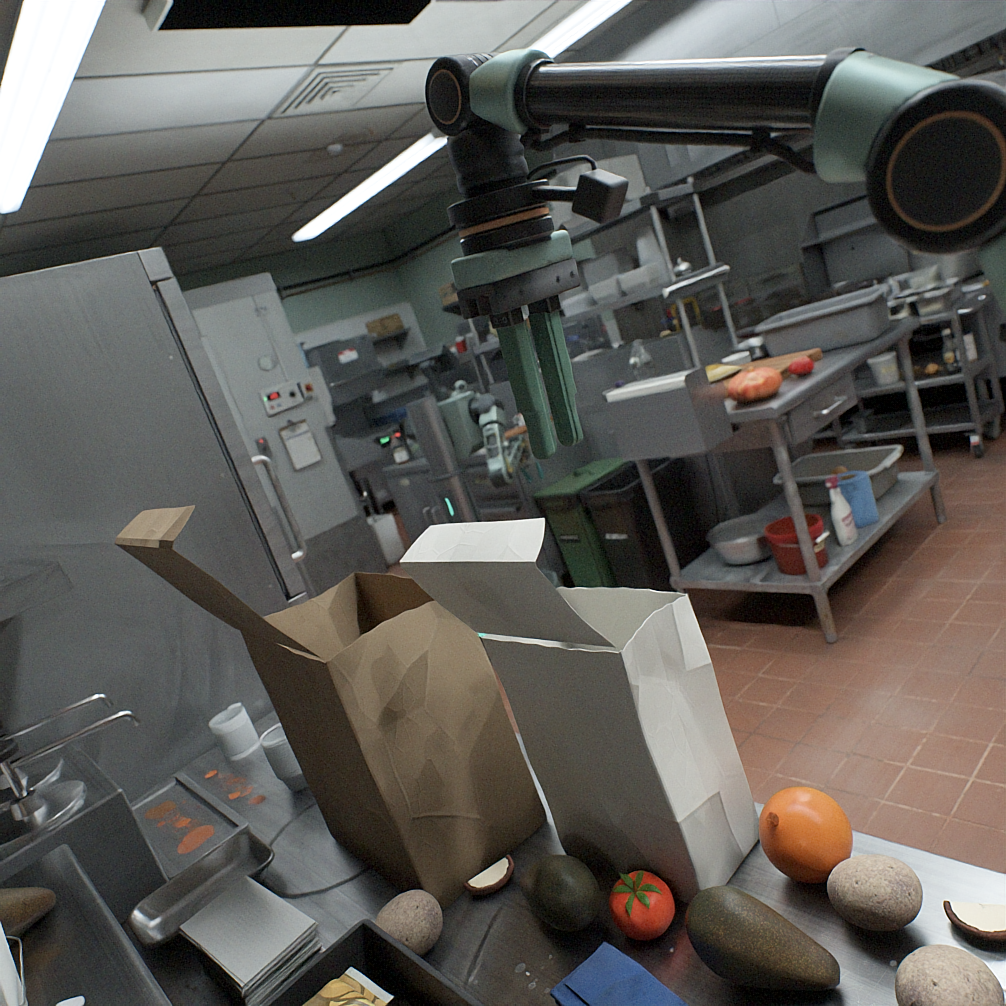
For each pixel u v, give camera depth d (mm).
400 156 5982
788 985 583
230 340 5243
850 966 601
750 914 600
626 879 704
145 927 945
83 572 1337
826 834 659
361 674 764
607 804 729
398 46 3972
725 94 362
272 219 6666
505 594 652
